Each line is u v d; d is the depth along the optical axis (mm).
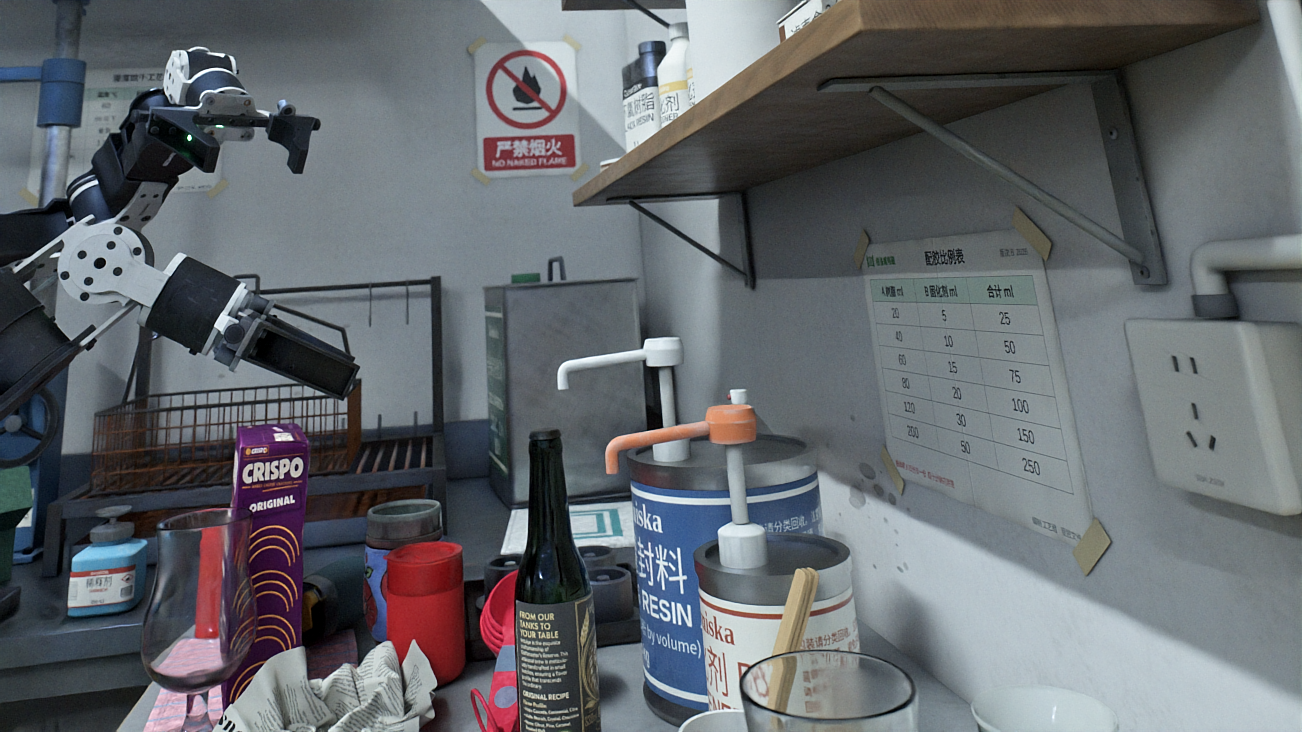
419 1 2065
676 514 784
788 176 1154
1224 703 523
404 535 946
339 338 1847
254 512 851
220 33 1985
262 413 1790
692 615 759
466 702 820
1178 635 555
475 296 1905
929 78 567
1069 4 472
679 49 1156
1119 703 605
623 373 1611
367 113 1980
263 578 839
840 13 474
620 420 1588
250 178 1910
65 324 1787
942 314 804
